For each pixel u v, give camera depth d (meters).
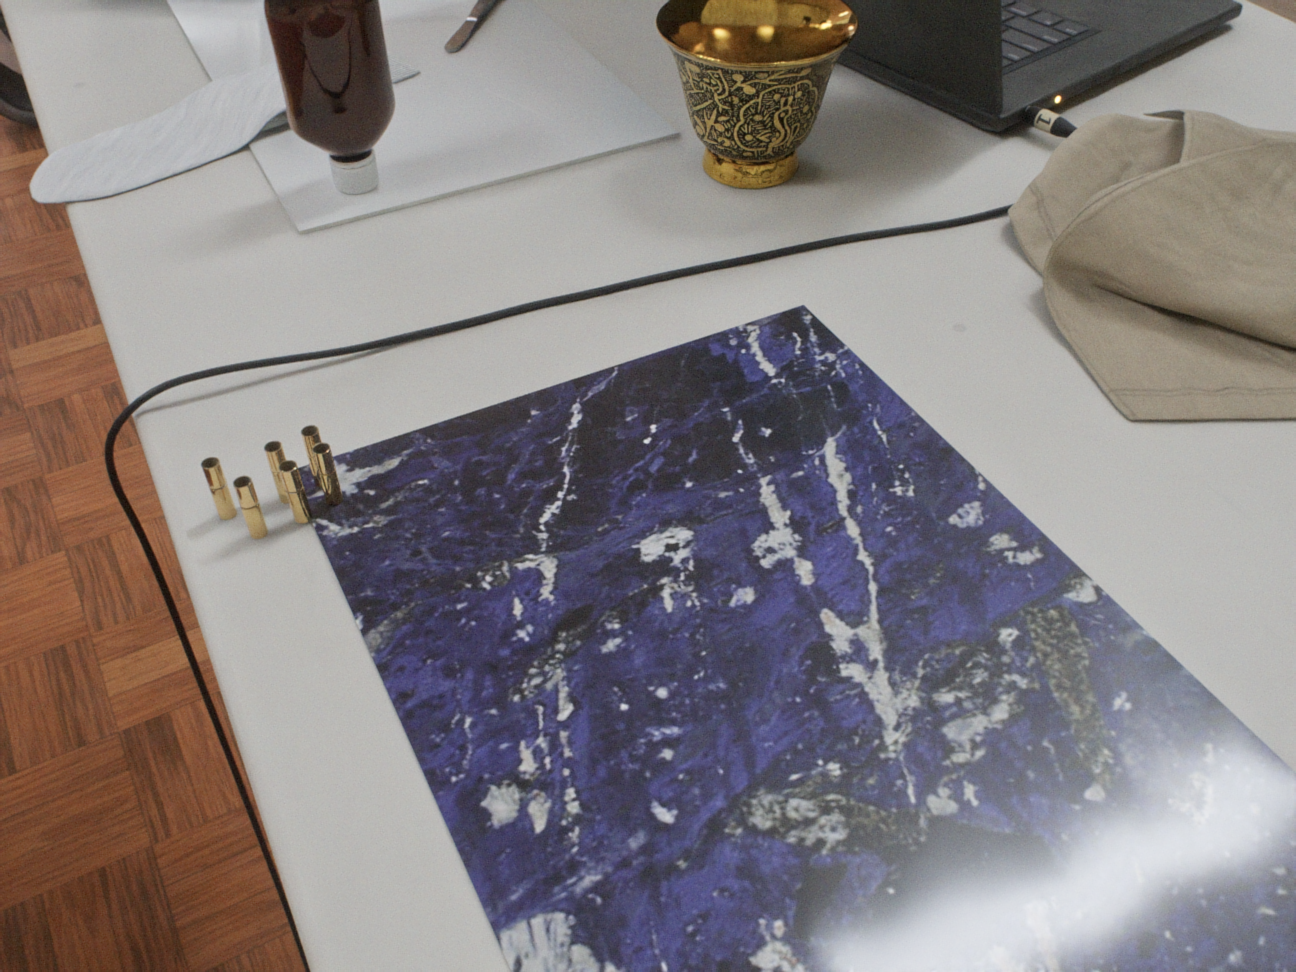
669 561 0.469
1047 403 0.535
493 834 0.385
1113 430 0.522
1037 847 0.379
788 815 0.389
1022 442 0.517
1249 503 0.489
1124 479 0.500
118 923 1.146
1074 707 0.417
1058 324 0.568
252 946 1.128
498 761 0.405
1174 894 0.368
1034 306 0.588
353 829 0.388
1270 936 0.358
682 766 0.402
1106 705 0.418
